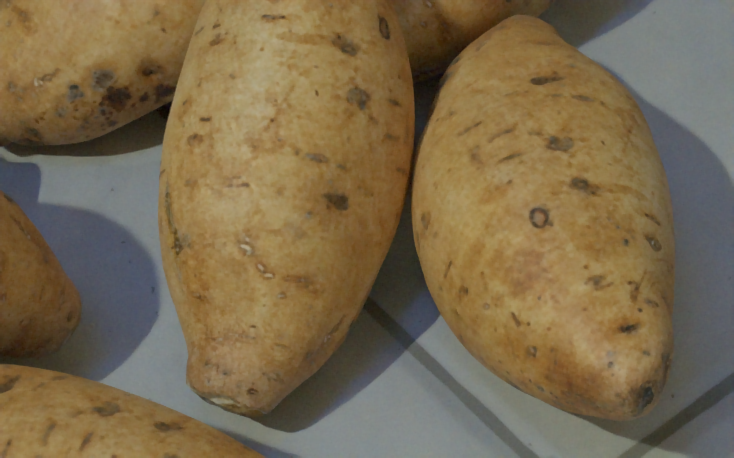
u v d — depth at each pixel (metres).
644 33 0.495
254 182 0.397
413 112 0.426
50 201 0.456
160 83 0.450
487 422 0.419
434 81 0.483
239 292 0.399
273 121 0.401
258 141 0.399
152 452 0.351
